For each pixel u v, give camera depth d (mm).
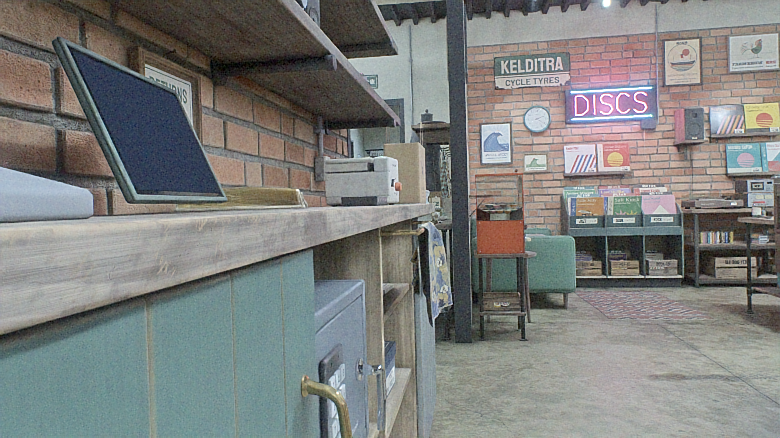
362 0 1533
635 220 5260
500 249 3421
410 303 1616
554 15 5740
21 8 643
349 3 1553
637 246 5413
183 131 709
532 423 2146
